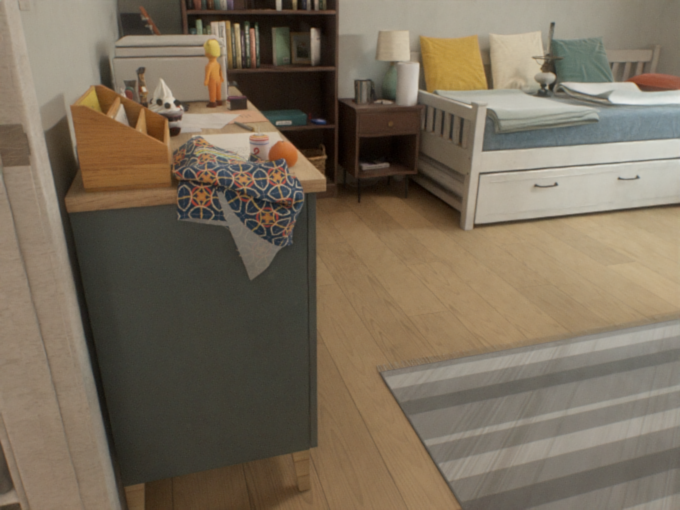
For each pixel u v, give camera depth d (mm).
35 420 957
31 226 831
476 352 1923
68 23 1279
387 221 3113
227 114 1660
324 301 2260
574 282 2427
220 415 1211
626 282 2428
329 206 3344
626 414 1624
